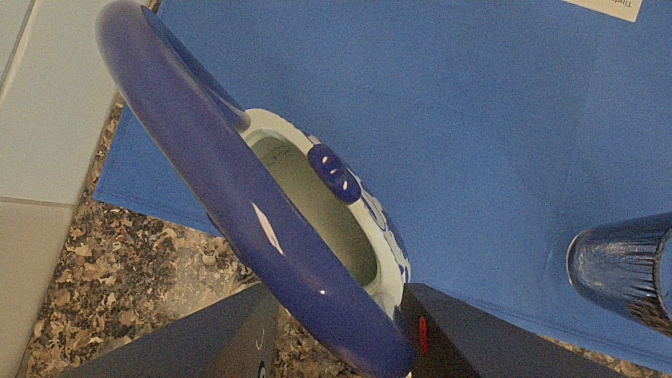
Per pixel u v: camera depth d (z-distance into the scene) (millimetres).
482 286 235
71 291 251
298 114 254
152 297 248
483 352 60
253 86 258
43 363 247
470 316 80
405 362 59
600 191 237
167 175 254
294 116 254
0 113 195
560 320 230
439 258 238
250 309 86
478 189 242
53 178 238
